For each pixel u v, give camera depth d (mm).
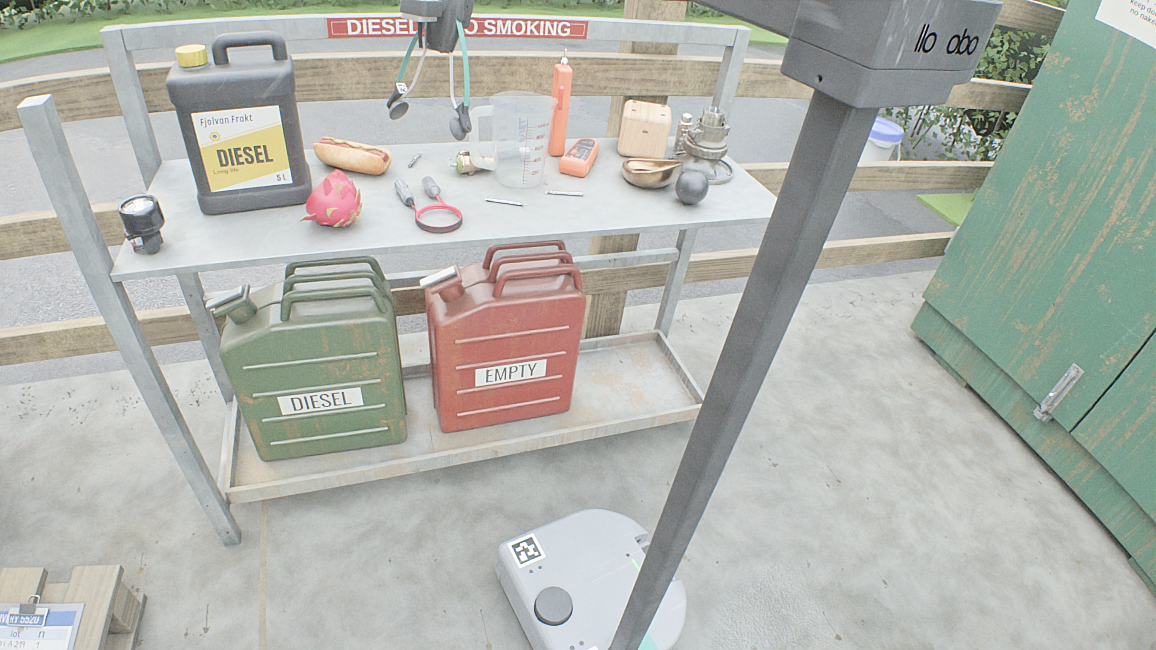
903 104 383
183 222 927
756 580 1366
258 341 1113
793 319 2183
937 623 1309
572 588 1144
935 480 1650
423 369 1602
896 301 2359
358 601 1230
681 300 2201
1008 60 2967
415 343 1868
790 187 449
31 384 1552
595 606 1121
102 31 883
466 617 1233
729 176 1249
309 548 1308
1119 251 1402
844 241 2005
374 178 1100
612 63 1316
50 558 1184
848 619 1306
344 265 2148
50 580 1147
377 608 1224
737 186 1240
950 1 341
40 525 1239
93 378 1603
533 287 1290
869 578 1392
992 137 2944
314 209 909
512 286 1284
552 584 1146
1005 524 1546
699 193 1111
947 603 1351
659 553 789
